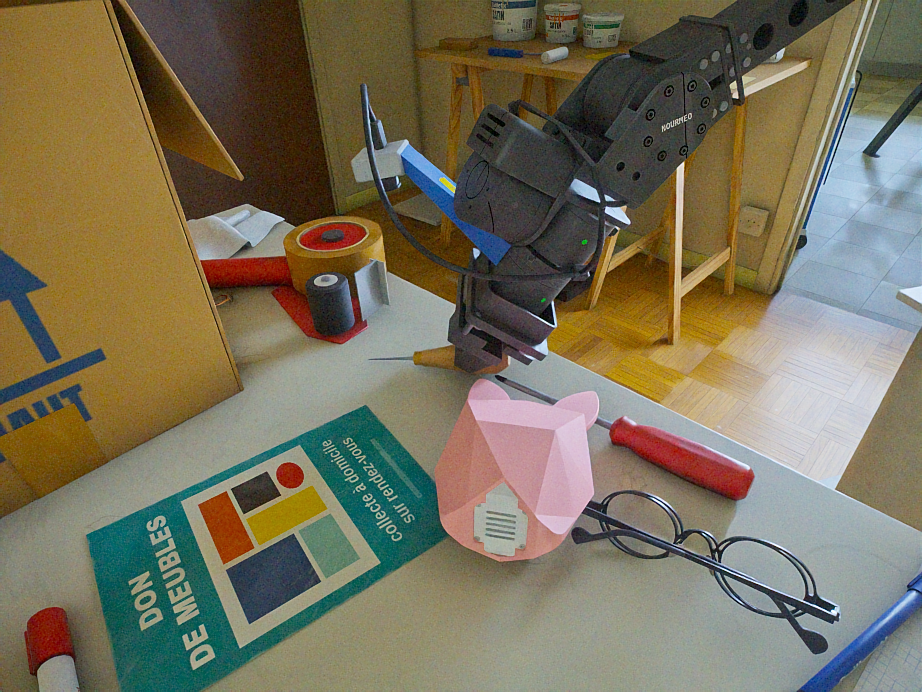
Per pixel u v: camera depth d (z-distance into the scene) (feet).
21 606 1.120
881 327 6.047
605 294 6.782
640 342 5.982
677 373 5.550
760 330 6.080
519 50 5.786
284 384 1.648
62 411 1.296
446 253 7.791
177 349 1.438
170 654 1.031
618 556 1.162
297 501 1.302
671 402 5.219
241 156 7.542
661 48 1.189
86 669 1.018
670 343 5.928
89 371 1.305
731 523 1.216
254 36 7.066
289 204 8.327
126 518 1.281
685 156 1.223
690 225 6.959
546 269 1.359
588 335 6.117
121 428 1.414
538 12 7.100
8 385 1.198
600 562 1.153
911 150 10.479
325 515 1.268
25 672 1.017
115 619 1.089
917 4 14.144
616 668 0.987
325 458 1.405
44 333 1.208
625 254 6.374
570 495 1.066
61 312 1.216
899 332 5.963
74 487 1.362
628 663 0.993
